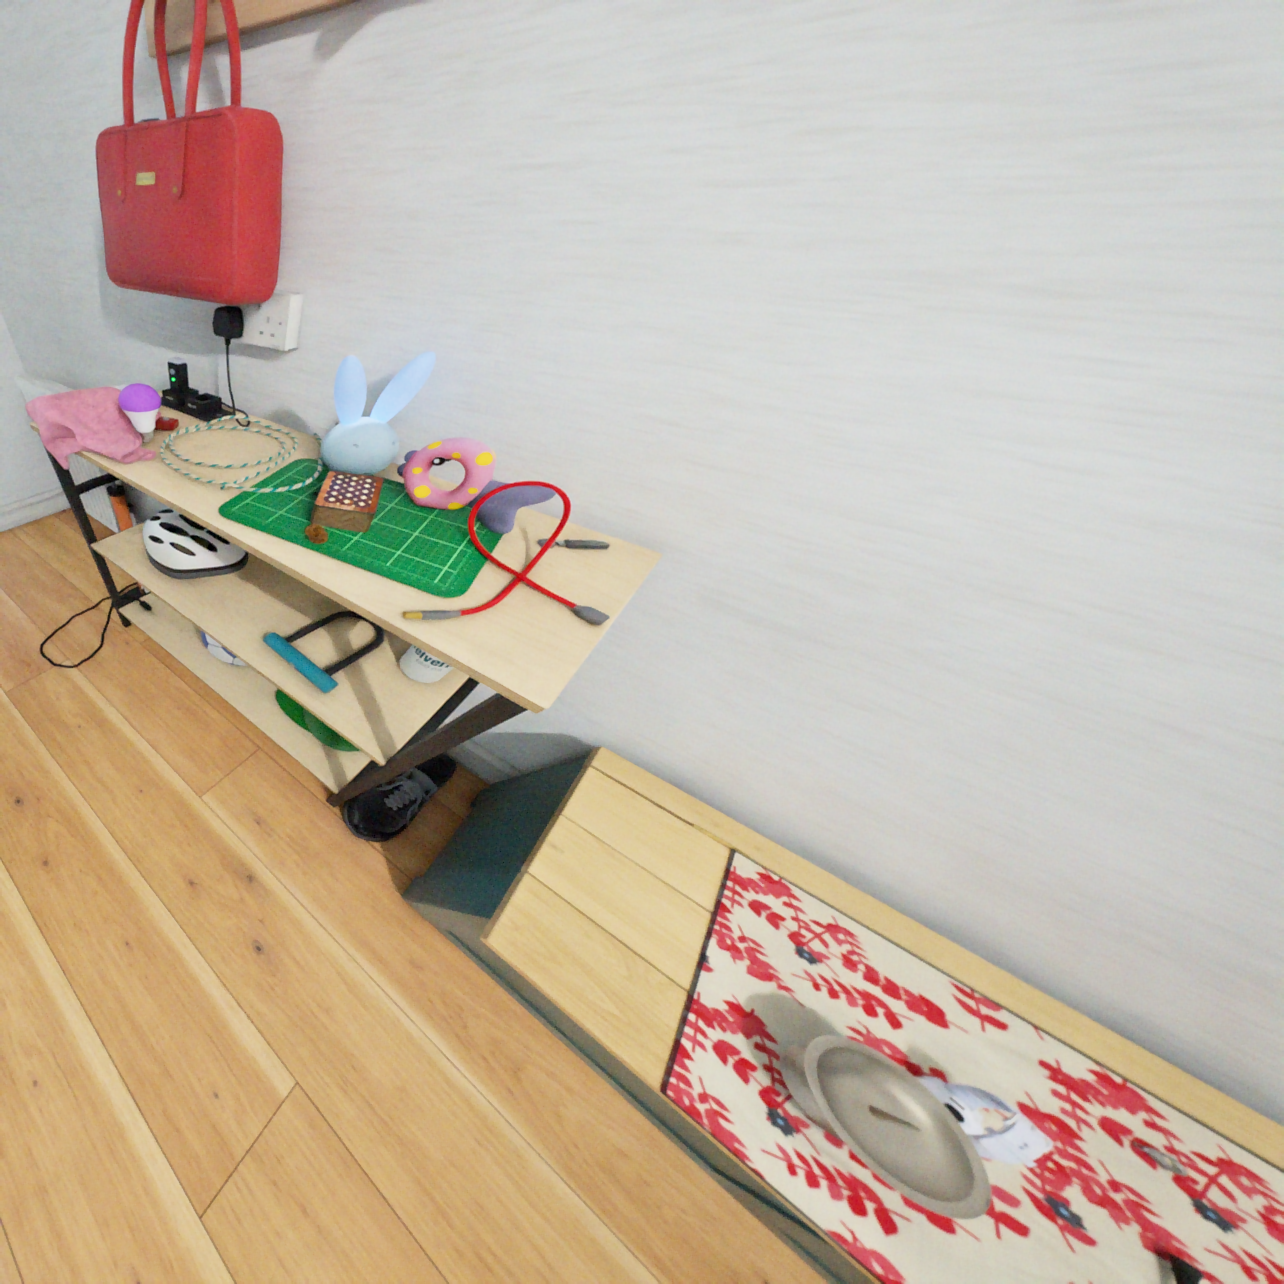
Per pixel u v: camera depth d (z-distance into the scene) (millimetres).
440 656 372
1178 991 414
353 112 433
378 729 660
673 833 584
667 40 294
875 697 434
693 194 325
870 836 519
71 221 826
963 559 343
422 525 504
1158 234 231
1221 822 336
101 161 553
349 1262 555
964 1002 459
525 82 347
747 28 273
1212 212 220
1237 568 271
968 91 241
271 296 573
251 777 1027
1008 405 290
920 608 376
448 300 477
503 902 535
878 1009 455
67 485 870
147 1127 637
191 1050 695
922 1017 450
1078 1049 435
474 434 548
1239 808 326
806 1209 364
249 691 1070
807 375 340
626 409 429
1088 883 411
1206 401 248
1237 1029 402
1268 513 255
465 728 423
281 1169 608
